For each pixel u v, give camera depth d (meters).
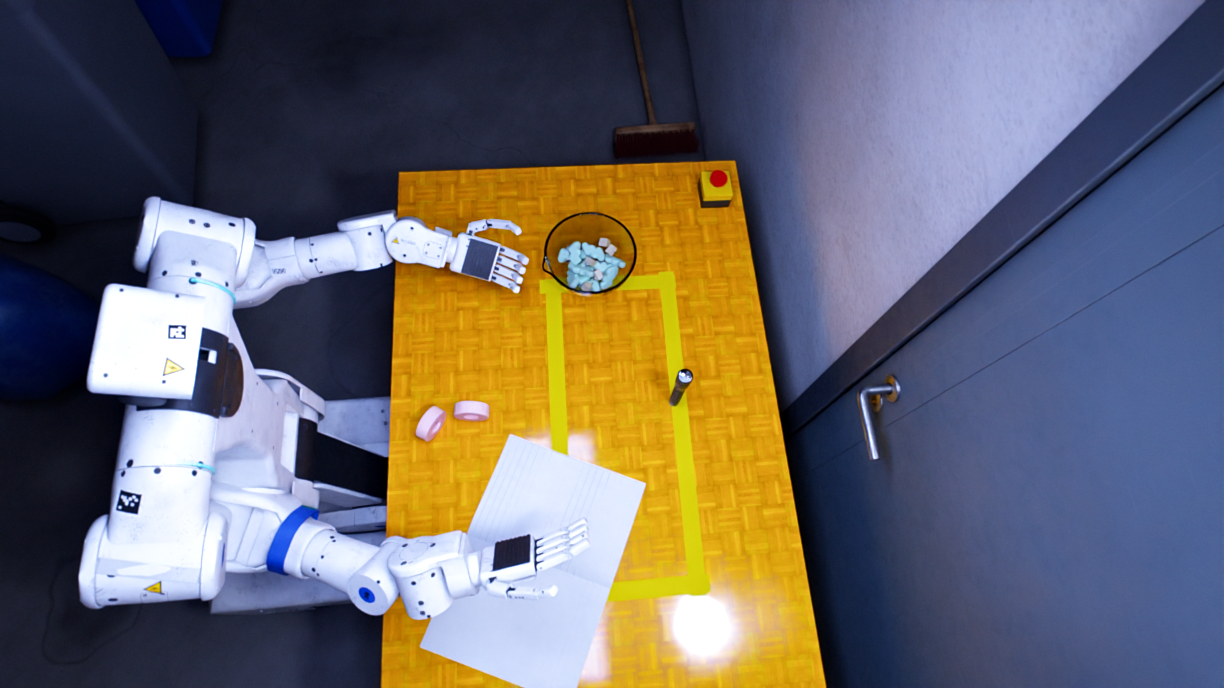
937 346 1.080
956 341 1.027
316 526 1.091
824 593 1.645
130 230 2.372
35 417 2.121
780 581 1.344
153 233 0.919
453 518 1.345
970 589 1.028
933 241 1.066
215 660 1.915
